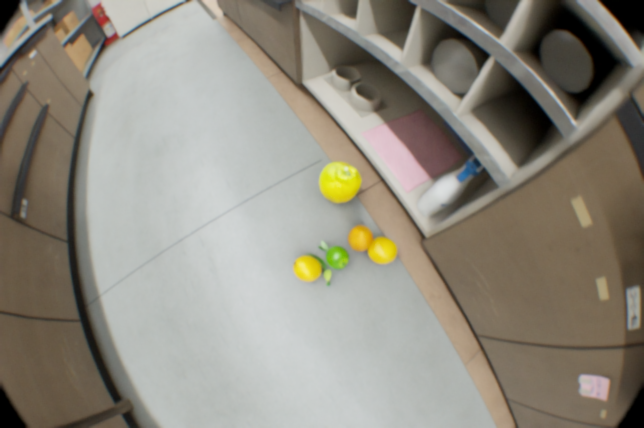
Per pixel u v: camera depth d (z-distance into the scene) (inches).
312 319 19.82
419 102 24.42
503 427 13.34
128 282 19.75
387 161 21.10
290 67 24.20
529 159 8.70
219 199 23.62
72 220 21.49
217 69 31.77
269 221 22.95
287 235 22.51
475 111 10.45
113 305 18.49
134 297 19.23
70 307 13.41
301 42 19.84
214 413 15.51
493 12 6.87
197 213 23.00
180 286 20.21
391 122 22.90
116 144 26.57
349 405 16.72
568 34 3.26
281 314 19.89
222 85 30.12
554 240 6.64
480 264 12.77
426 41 9.66
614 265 3.18
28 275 8.00
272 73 30.97
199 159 25.36
